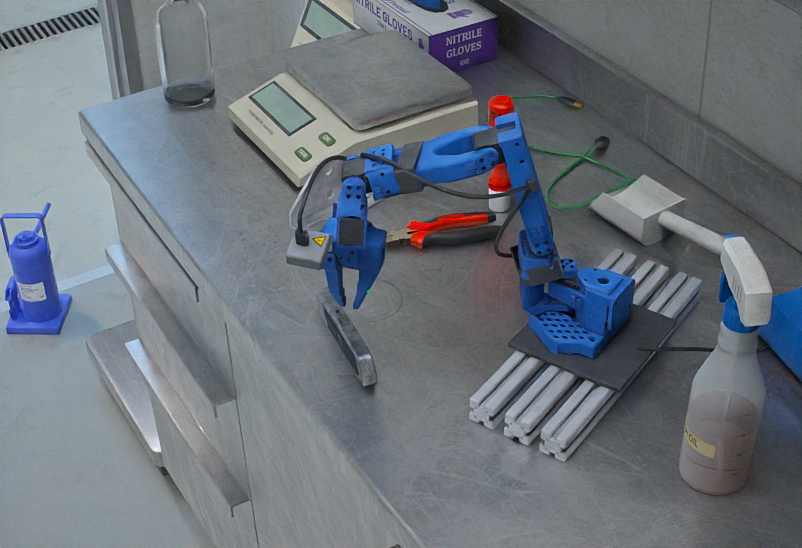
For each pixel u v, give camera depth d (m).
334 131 1.703
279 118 1.758
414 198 1.658
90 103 3.760
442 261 1.546
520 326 1.442
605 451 1.277
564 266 1.346
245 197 1.671
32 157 3.518
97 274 3.059
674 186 1.668
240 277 1.530
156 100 1.894
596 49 1.819
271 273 1.535
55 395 2.708
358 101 1.717
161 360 2.052
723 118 1.620
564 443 1.250
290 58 1.829
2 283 3.041
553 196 1.655
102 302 2.970
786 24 1.458
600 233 1.585
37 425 2.631
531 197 1.261
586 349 1.333
